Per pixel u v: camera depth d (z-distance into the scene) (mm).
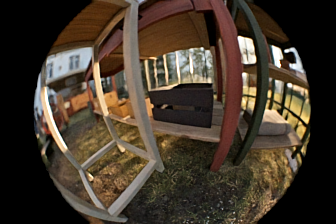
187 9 117
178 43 446
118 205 113
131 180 323
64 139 546
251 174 227
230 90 189
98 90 336
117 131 815
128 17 111
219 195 208
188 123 372
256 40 103
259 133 270
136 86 207
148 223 110
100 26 131
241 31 285
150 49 498
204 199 211
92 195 102
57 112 587
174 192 269
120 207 110
